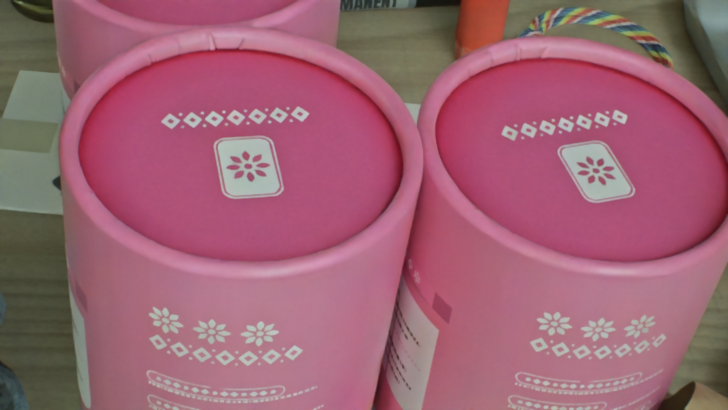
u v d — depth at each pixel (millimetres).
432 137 275
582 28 589
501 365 279
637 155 285
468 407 295
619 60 306
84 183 248
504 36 577
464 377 289
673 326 272
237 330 248
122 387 275
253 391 264
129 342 261
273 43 294
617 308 258
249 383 262
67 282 442
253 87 286
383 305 274
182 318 247
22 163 481
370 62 553
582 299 256
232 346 252
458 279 271
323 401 279
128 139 268
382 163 272
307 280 242
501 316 268
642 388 288
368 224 258
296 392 270
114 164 261
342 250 244
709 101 294
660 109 299
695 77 569
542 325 264
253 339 251
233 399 265
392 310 290
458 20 544
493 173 276
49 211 463
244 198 259
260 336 251
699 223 270
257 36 293
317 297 248
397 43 565
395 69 551
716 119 291
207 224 252
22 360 414
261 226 253
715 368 441
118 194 255
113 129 269
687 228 269
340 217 258
